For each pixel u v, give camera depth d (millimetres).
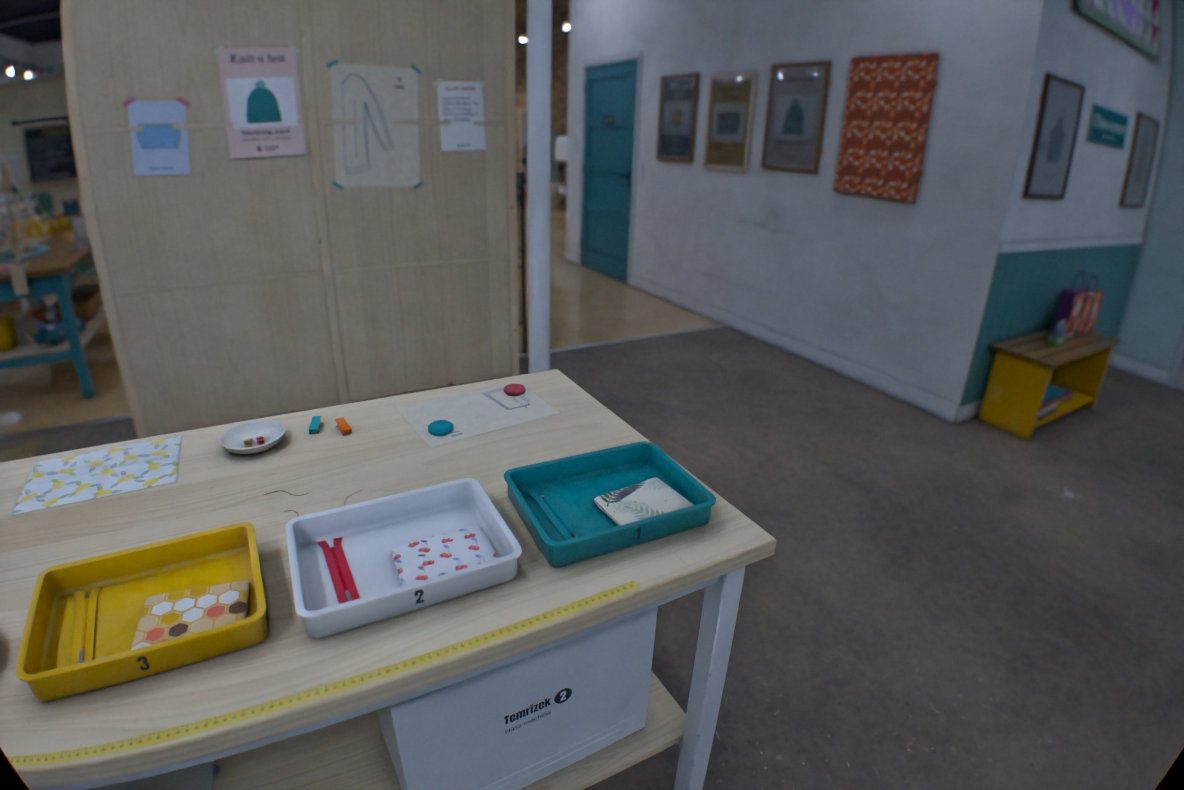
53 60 13368
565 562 845
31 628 609
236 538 834
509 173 2844
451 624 740
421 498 940
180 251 2293
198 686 622
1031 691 1529
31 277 2769
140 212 2174
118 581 756
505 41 2624
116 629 678
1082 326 3248
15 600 698
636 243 5702
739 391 3498
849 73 3354
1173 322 3717
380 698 655
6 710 534
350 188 2533
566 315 4868
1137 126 3234
